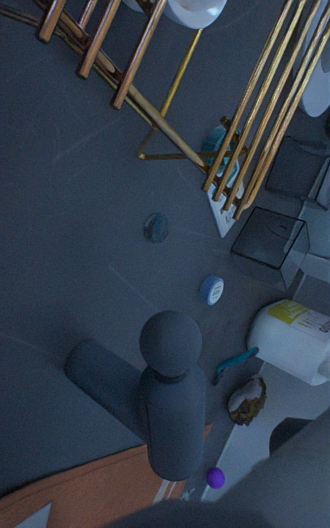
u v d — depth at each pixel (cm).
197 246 44.8
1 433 30.5
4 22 20.0
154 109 17.3
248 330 71.1
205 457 78.6
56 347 32.0
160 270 40.4
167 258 40.6
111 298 35.5
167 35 29.3
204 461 79.1
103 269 33.2
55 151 25.2
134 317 39.6
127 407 29.3
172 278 42.9
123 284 36.2
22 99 22.3
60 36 18.0
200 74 34.1
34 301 28.4
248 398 73.4
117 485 49.8
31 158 24.1
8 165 23.0
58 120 24.6
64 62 23.5
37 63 22.2
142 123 30.6
